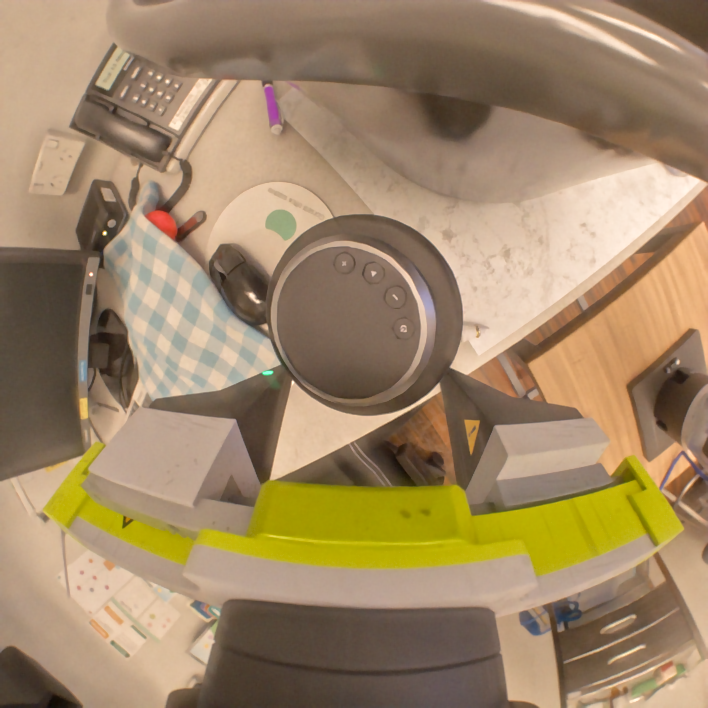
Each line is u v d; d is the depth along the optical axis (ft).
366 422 0.999
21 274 0.575
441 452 3.488
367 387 0.297
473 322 0.804
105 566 1.883
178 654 1.724
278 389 0.353
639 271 0.748
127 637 1.438
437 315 0.272
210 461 0.184
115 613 1.559
